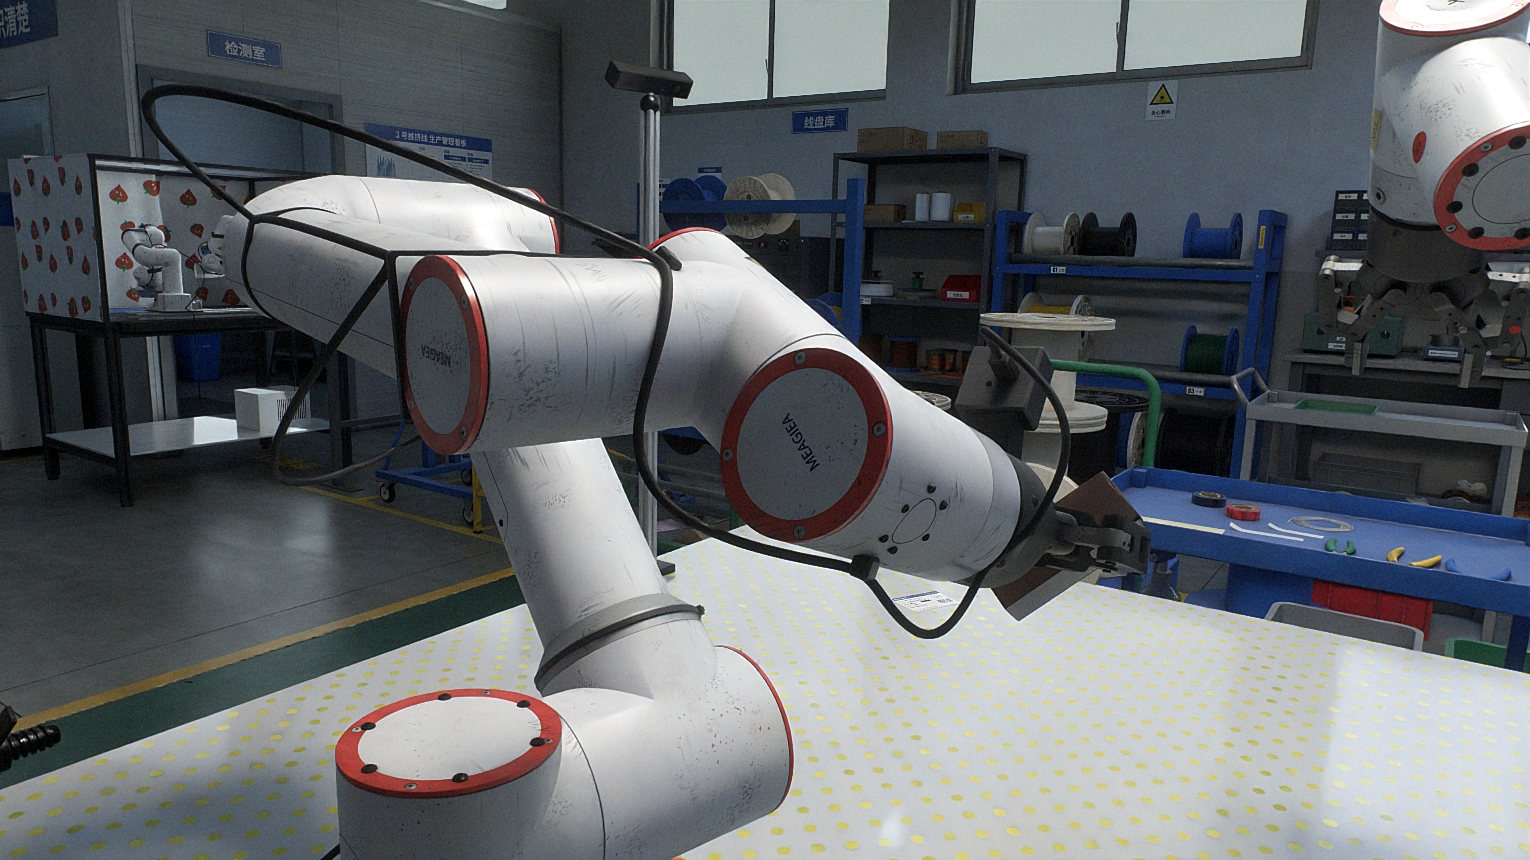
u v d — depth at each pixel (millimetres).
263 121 9257
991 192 5266
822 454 387
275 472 542
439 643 1197
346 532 4239
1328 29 4691
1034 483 513
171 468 5321
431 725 547
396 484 5104
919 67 5884
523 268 393
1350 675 1176
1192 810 876
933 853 802
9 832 797
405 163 6540
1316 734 1025
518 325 375
